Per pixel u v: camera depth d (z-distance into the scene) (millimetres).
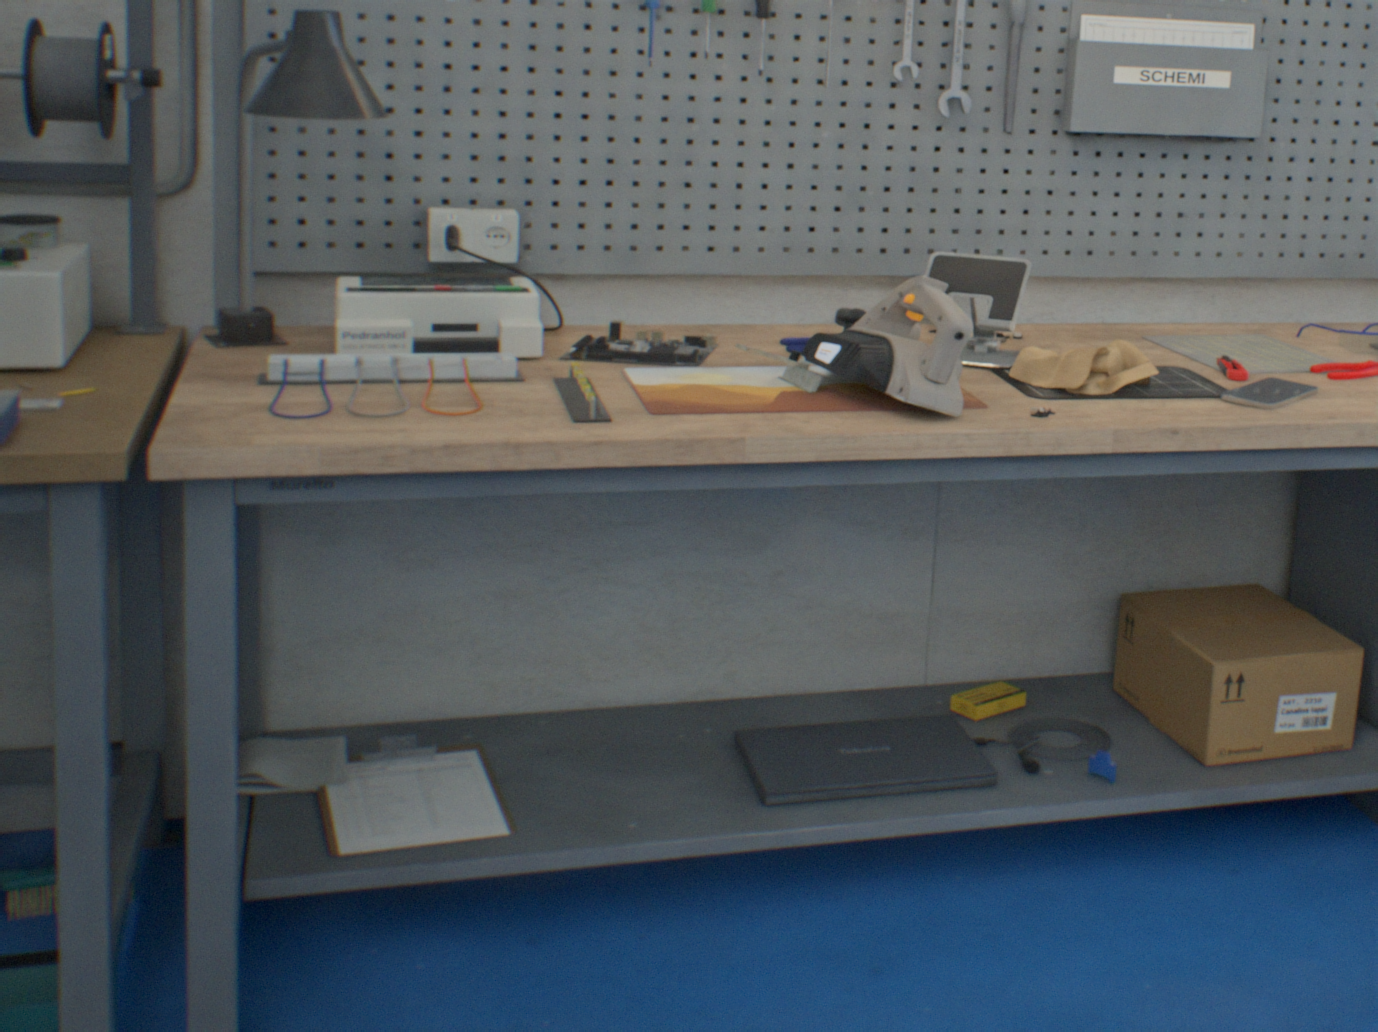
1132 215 3114
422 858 2462
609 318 2937
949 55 2953
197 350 2541
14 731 2773
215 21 2610
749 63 2852
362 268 2729
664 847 2550
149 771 2675
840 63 2899
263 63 2628
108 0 2614
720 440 2230
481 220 2717
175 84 2664
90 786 2112
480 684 2990
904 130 2955
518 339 2586
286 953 2506
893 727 2932
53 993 2371
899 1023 2422
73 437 2054
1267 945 2681
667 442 2209
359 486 2146
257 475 2064
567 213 2809
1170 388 2654
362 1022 2353
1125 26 3032
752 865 2833
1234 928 2725
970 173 3005
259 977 2443
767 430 2273
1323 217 3317
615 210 2832
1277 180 3189
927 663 3245
